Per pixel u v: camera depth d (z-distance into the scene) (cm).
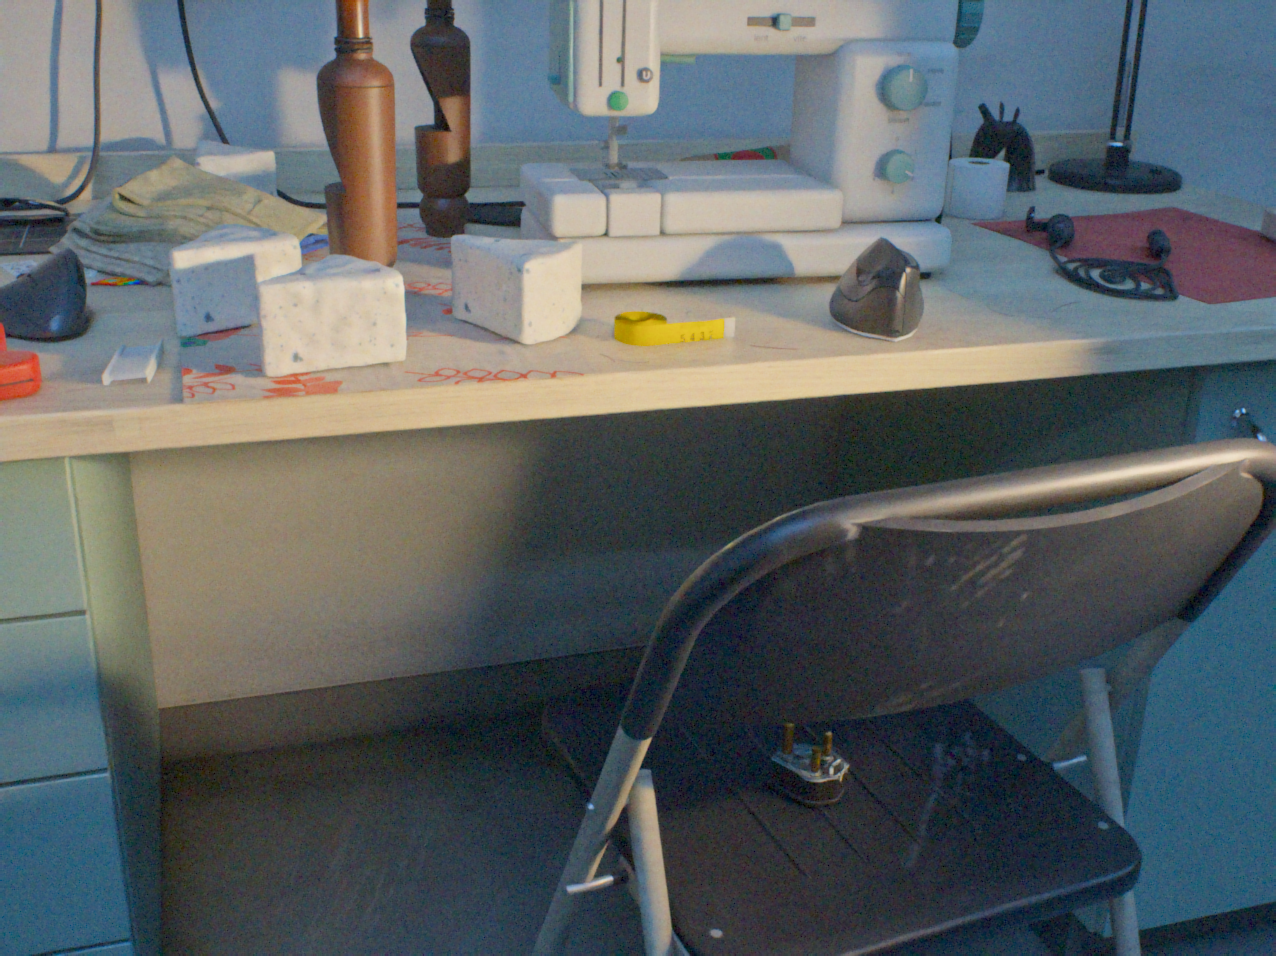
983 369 116.2
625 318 114.9
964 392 167.7
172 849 174.5
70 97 159.3
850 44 127.9
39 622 103.3
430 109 171.7
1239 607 139.2
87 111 160.3
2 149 159.1
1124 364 120.3
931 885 102.0
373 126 109.5
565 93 125.3
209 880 169.2
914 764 116.7
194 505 180.8
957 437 170.2
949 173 163.4
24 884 110.5
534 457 192.7
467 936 161.3
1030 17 191.1
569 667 205.4
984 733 120.7
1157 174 182.9
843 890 101.5
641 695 85.1
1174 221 164.4
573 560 200.3
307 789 186.9
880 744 119.3
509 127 175.4
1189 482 85.8
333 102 108.5
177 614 185.4
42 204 143.1
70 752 107.7
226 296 112.0
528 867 173.1
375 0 165.3
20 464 98.7
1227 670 141.8
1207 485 86.4
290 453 182.1
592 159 175.3
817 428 204.5
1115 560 87.5
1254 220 166.5
